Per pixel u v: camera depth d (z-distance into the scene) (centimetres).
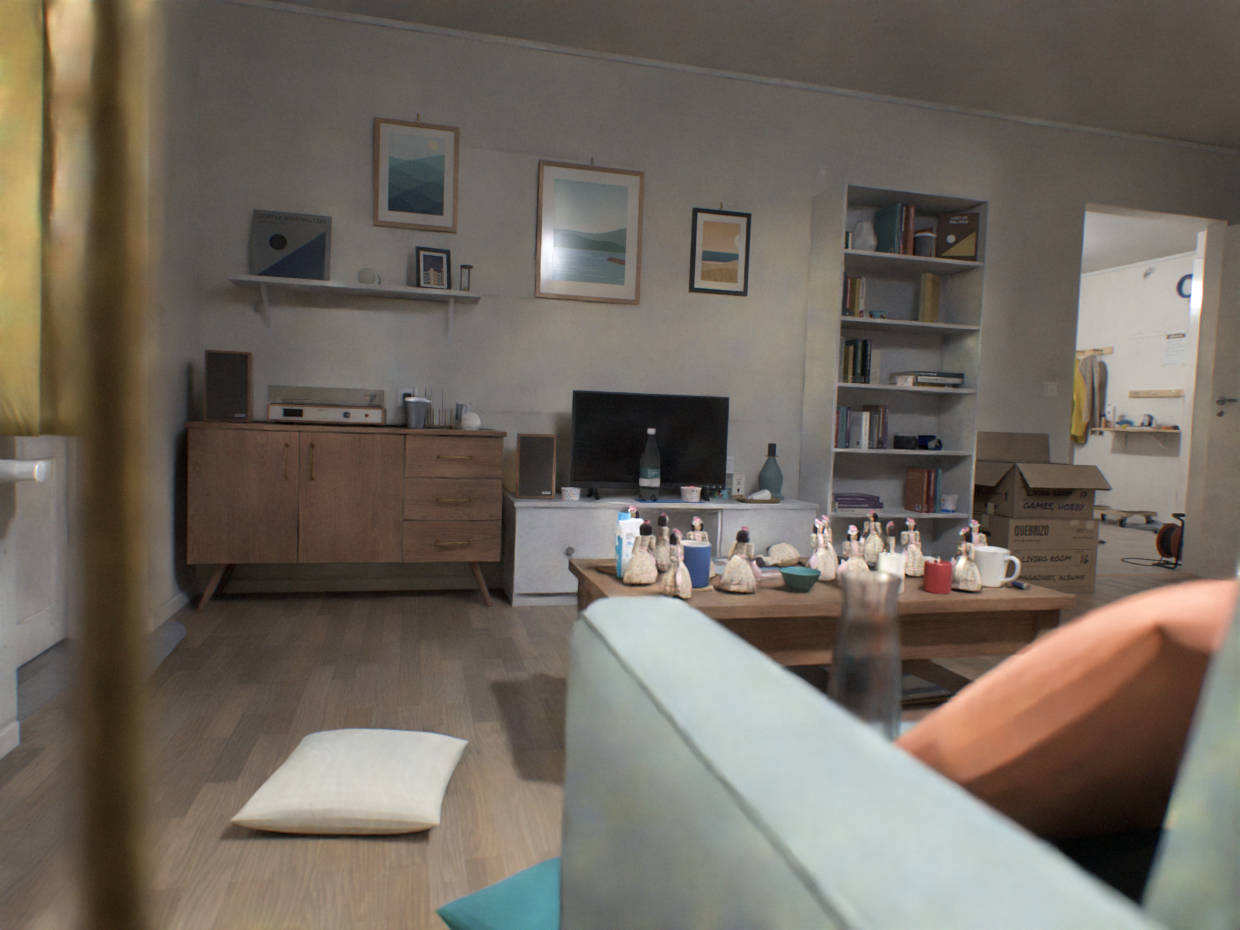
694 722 55.9
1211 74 370.3
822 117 399.7
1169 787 53.6
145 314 16.5
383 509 318.3
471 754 189.0
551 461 345.6
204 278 335.6
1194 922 35.7
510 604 342.1
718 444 371.2
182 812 157.2
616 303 379.3
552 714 216.4
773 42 354.5
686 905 48.9
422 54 351.3
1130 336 775.5
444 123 355.4
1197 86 383.3
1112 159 443.8
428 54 351.9
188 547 301.7
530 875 121.6
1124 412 780.3
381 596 348.5
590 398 354.9
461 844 149.1
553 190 367.1
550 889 116.7
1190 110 411.3
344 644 274.6
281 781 153.3
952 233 397.4
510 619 316.7
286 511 309.4
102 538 16.2
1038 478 393.0
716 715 55.4
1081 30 334.5
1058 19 326.3
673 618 81.3
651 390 386.6
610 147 374.3
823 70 380.4
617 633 77.8
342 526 314.9
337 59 343.0
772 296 399.0
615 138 374.7
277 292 342.9
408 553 321.8
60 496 260.8
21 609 238.7
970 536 187.2
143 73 16.2
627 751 63.1
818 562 192.2
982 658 285.4
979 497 423.5
